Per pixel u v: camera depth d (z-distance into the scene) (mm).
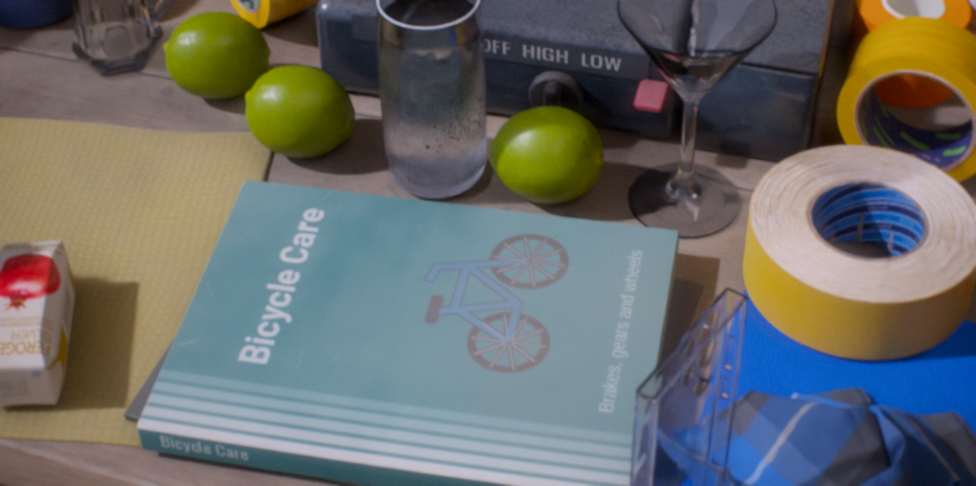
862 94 1055
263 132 1090
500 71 1116
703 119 1098
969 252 968
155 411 923
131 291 1030
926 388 954
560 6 1113
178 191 1098
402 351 955
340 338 963
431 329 967
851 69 1063
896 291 945
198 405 926
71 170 1116
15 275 981
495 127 1140
